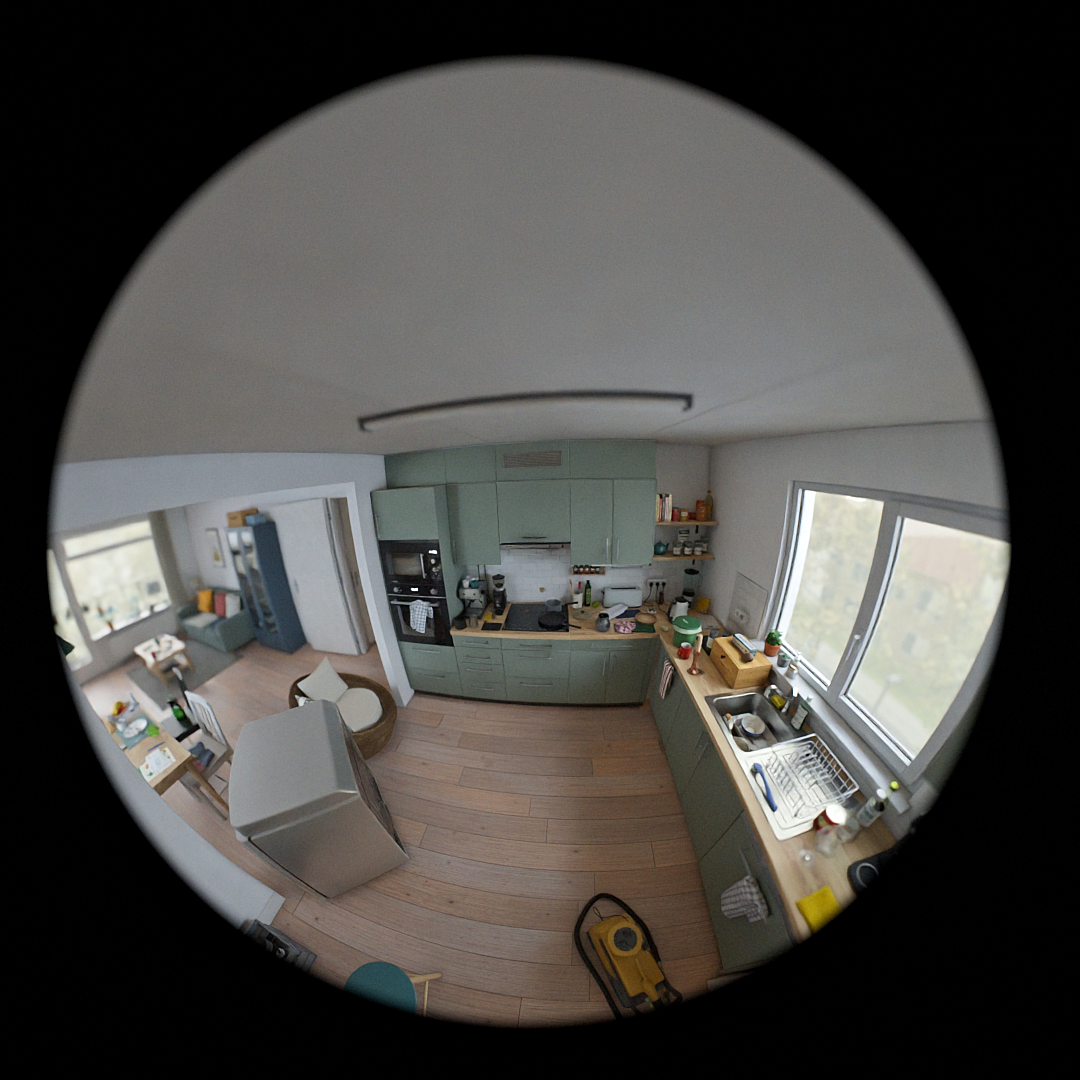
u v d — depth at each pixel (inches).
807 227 4.53
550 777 70.31
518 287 11.62
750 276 8.37
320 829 30.22
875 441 27.72
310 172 3.34
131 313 4.03
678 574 102.42
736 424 46.00
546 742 83.61
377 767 70.29
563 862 45.39
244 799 25.90
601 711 95.56
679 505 96.46
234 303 7.27
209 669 97.47
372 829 37.08
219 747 47.31
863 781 22.09
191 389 12.59
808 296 8.19
